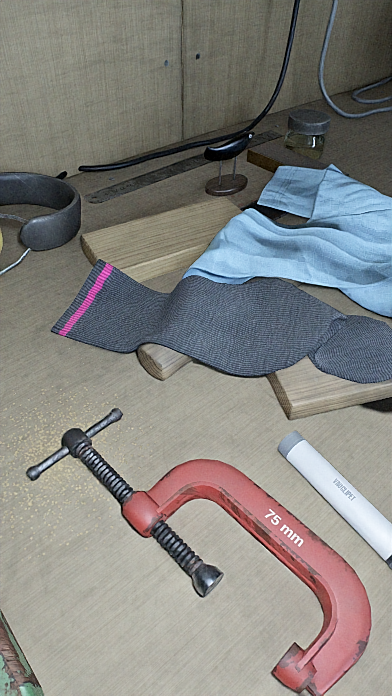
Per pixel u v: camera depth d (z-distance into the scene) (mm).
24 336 361
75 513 263
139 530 247
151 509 248
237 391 328
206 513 265
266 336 334
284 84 694
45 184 475
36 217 400
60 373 336
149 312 376
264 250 404
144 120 573
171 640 220
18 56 438
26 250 413
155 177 548
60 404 317
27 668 198
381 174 572
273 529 248
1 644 193
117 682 207
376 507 269
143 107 562
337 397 304
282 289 352
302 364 321
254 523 245
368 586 239
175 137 620
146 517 245
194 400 322
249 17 583
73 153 537
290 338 324
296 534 246
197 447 296
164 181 544
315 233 420
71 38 460
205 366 343
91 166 553
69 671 210
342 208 452
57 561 245
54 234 418
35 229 404
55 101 488
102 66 498
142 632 222
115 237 424
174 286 408
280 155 565
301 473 276
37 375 334
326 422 311
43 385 328
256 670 212
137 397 322
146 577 240
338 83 775
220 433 303
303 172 530
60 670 210
